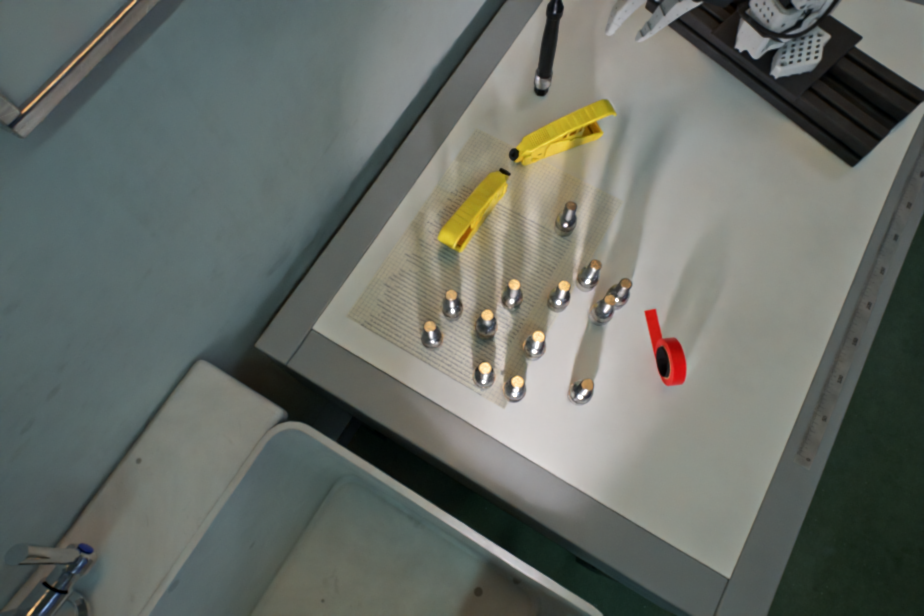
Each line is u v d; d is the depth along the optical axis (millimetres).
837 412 664
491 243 735
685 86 809
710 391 673
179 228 529
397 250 733
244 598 789
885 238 733
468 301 710
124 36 364
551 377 679
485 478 644
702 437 657
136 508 599
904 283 1586
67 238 427
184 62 442
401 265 726
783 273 719
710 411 666
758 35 707
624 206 750
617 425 661
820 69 760
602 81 812
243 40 484
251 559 743
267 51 516
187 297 590
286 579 860
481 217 723
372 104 728
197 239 559
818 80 762
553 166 770
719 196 754
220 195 557
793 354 686
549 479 643
